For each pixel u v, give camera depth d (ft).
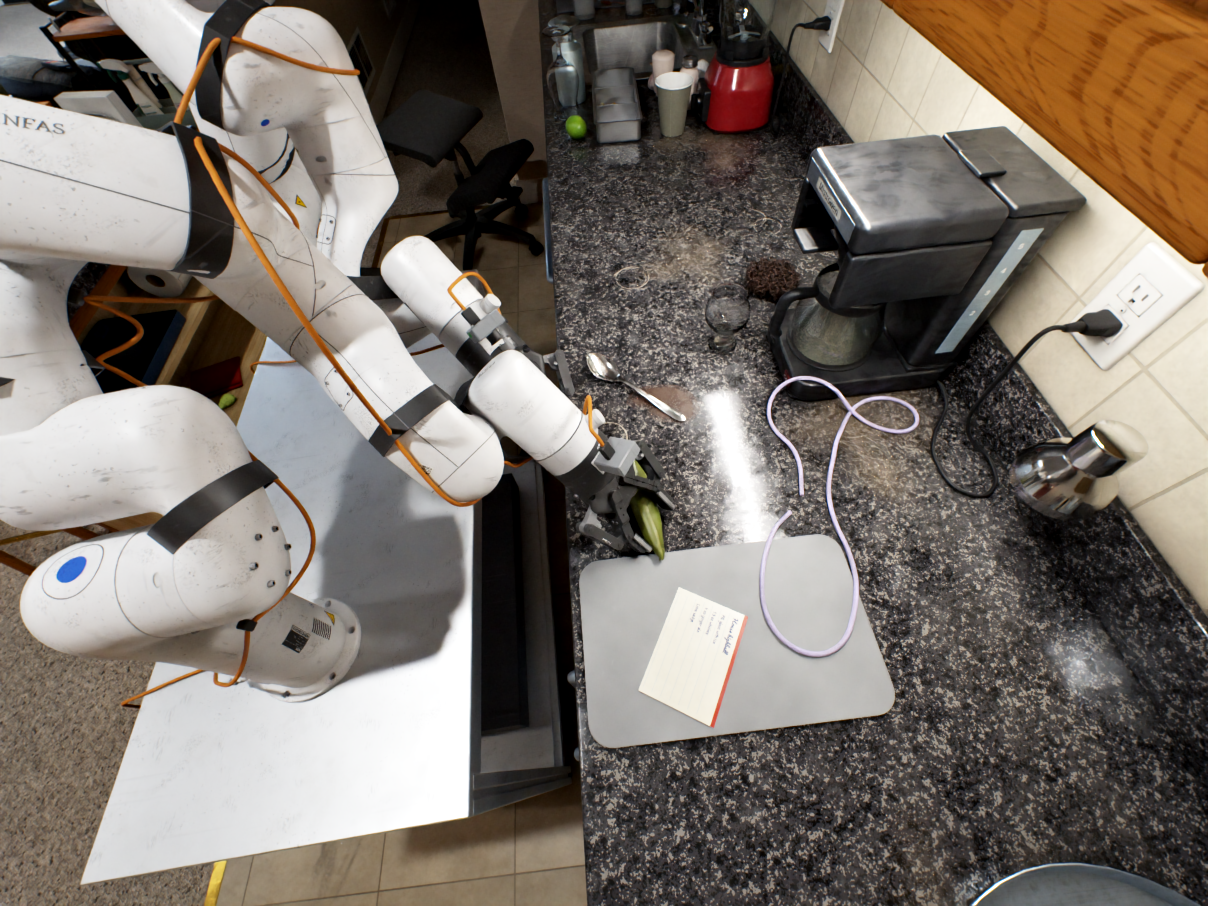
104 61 6.347
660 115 3.898
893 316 2.408
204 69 1.300
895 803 1.588
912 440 2.319
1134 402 1.672
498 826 4.020
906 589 1.950
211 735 1.919
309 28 1.438
